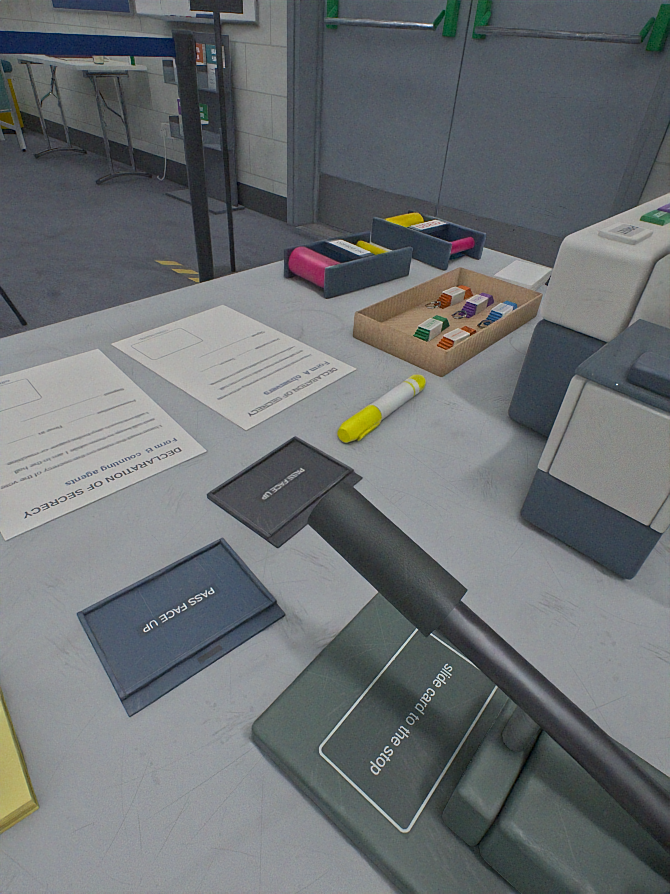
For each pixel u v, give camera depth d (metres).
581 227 2.313
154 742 0.248
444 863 0.203
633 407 0.284
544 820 0.185
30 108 5.240
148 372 0.506
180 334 0.568
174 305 0.627
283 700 0.249
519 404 0.451
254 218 3.403
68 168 4.199
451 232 0.830
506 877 0.196
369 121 2.826
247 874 0.212
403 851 0.206
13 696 0.261
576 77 2.095
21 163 4.244
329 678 0.259
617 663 0.293
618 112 2.048
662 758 0.255
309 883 0.210
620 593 0.331
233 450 0.421
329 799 0.218
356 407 0.478
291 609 0.309
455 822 0.203
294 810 0.230
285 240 3.088
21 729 0.249
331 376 0.517
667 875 0.174
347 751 0.233
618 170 2.128
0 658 0.276
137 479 0.387
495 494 0.397
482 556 0.349
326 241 0.722
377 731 0.240
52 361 0.512
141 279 2.513
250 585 0.318
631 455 0.296
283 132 3.073
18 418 0.437
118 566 0.326
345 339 0.582
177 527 0.354
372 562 0.194
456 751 0.235
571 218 2.326
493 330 0.573
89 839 0.218
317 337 0.582
